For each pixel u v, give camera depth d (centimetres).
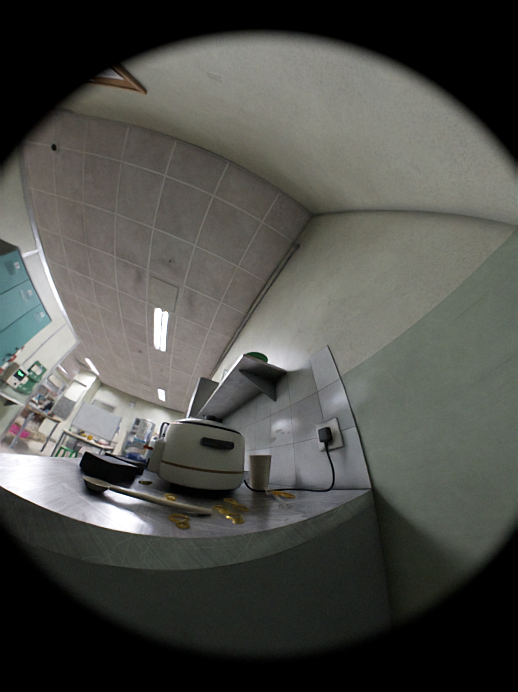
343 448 30.5
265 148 47.1
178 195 105.0
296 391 57.1
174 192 102.1
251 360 62.4
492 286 11.1
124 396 495.7
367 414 29.7
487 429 8.7
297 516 13.7
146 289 184.4
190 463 25.7
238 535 9.1
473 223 12.9
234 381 75.8
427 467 14.2
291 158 46.7
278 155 49.1
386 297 34.9
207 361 309.3
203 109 26.6
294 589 6.0
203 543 7.4
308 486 32.7
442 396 16.9
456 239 17.2
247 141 46.1
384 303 35.2
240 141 48.2
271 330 107.5
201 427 32.1
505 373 8.4
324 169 42.1
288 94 13.6
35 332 71.1
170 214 118.2
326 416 39.8
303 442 42.7
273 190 106.7
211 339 260.8
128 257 146.7
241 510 16.0
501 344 9.5
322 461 33.6
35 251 58.8
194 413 163.9
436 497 10.5
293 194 98.6
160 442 29.4
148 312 215.5
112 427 256.9
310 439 40.9
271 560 8.0
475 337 13.7
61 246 110.5
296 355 67.8
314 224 110.7
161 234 132.9
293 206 117.2
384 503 16.7
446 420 14.8
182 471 24.2
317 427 40.1
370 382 32.3
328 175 44.8
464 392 13.6
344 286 53.6
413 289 27.5
